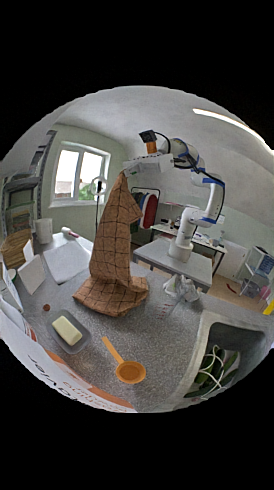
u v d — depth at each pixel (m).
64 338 0.149
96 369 0.122
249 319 0.236
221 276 2.162
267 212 1.052
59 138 0.607
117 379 0.109
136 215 0.315
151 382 0.108
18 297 0.184
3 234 0.317
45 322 0.165
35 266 0.263
